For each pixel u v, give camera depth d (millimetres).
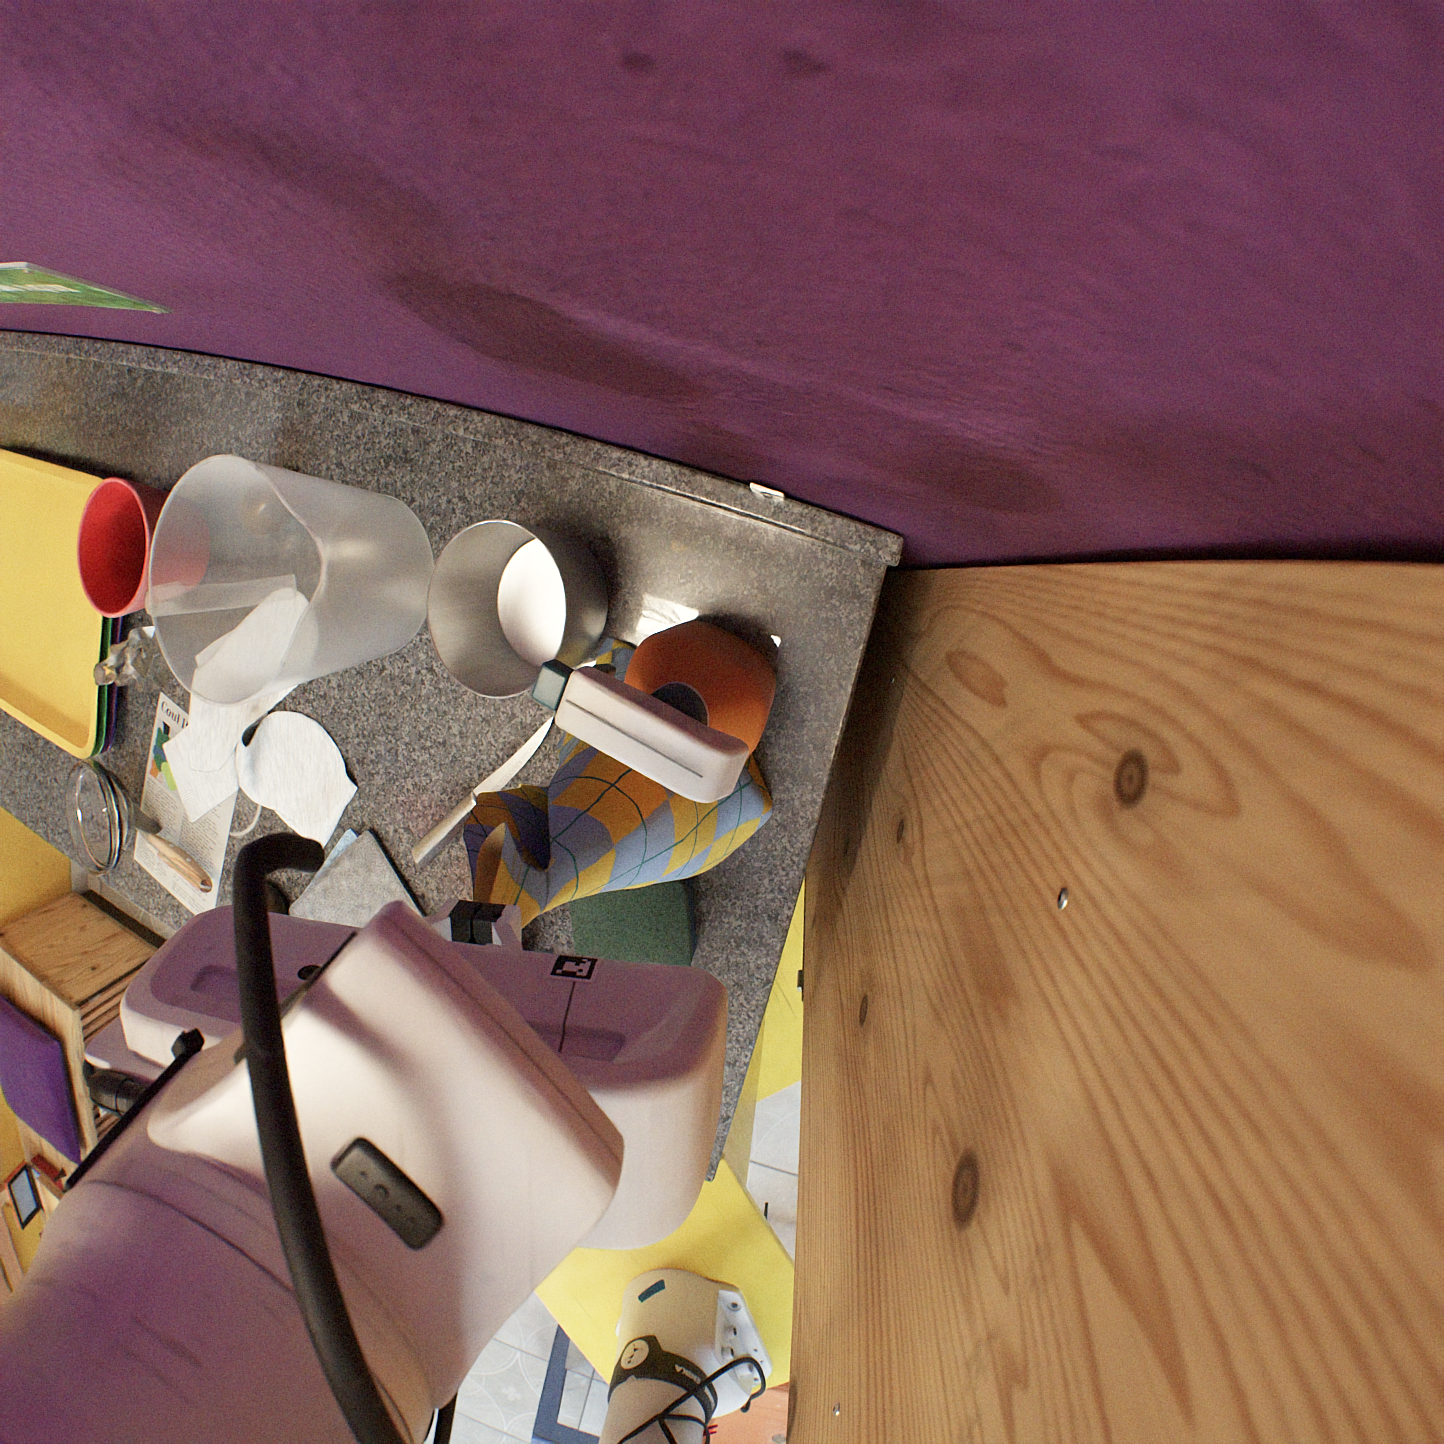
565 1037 205
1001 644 362
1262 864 126
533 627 574
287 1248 82
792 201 87
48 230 151
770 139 73
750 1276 807
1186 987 142
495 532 496
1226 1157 111
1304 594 129
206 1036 176
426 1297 115
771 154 77
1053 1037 199
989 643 386
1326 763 113
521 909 326
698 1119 188
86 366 588
